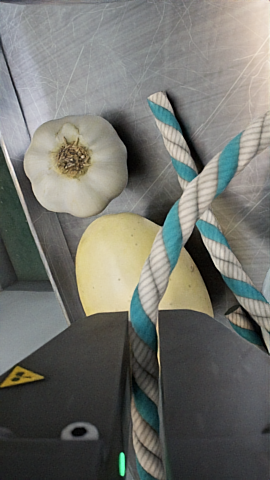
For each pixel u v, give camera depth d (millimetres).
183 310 121
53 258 229
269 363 84
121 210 204
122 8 161
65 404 73
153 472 112
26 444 51
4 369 1007
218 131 158
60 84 196
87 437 58
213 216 157
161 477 113
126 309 154
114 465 63
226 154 111
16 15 196
